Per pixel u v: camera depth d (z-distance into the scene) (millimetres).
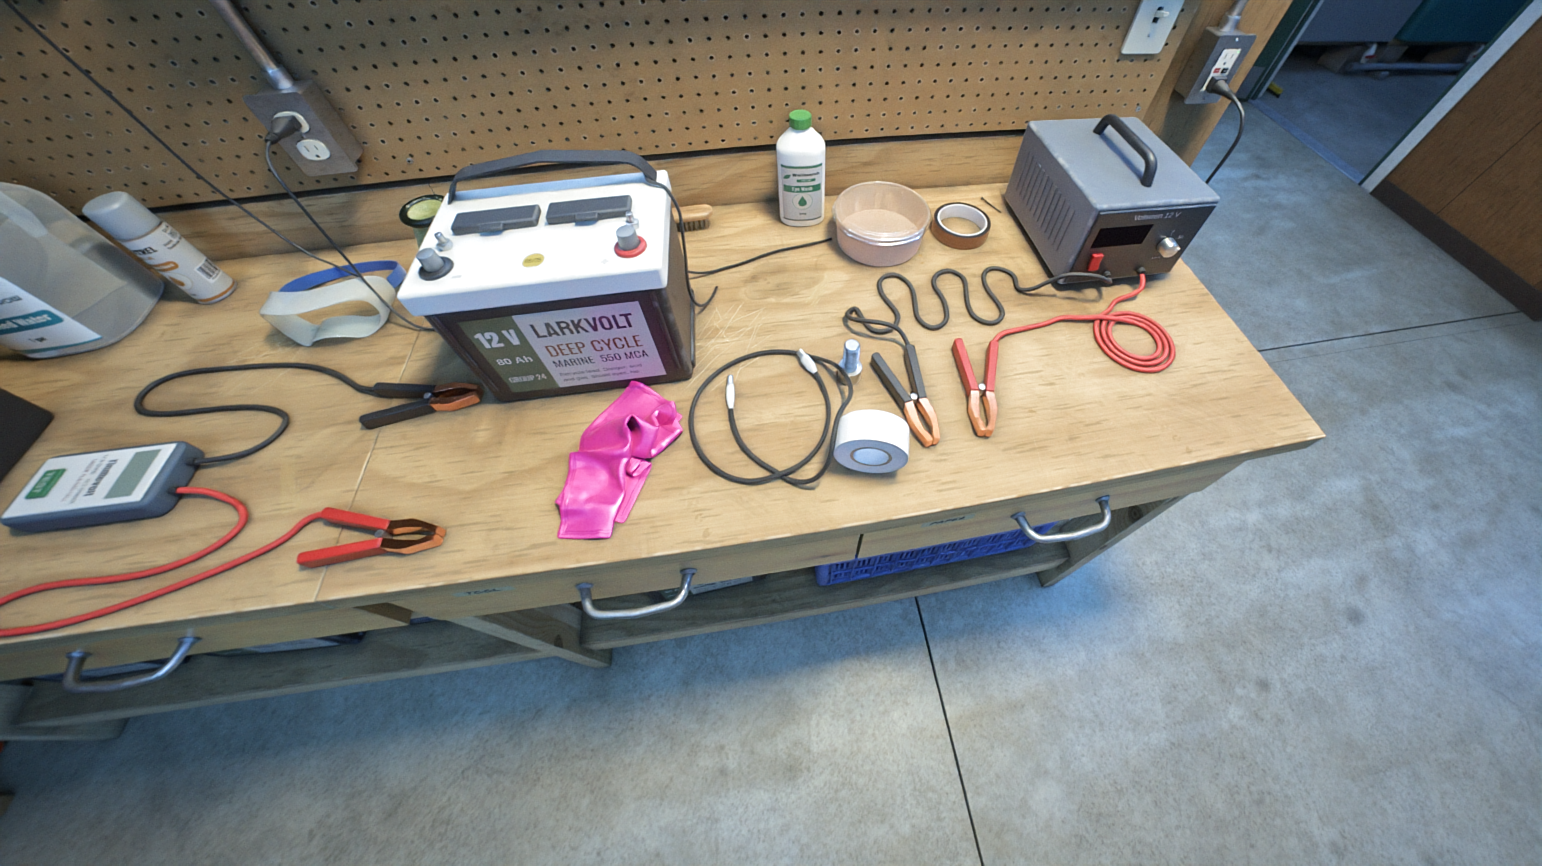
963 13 700
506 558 521
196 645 575
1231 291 2081
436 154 722
